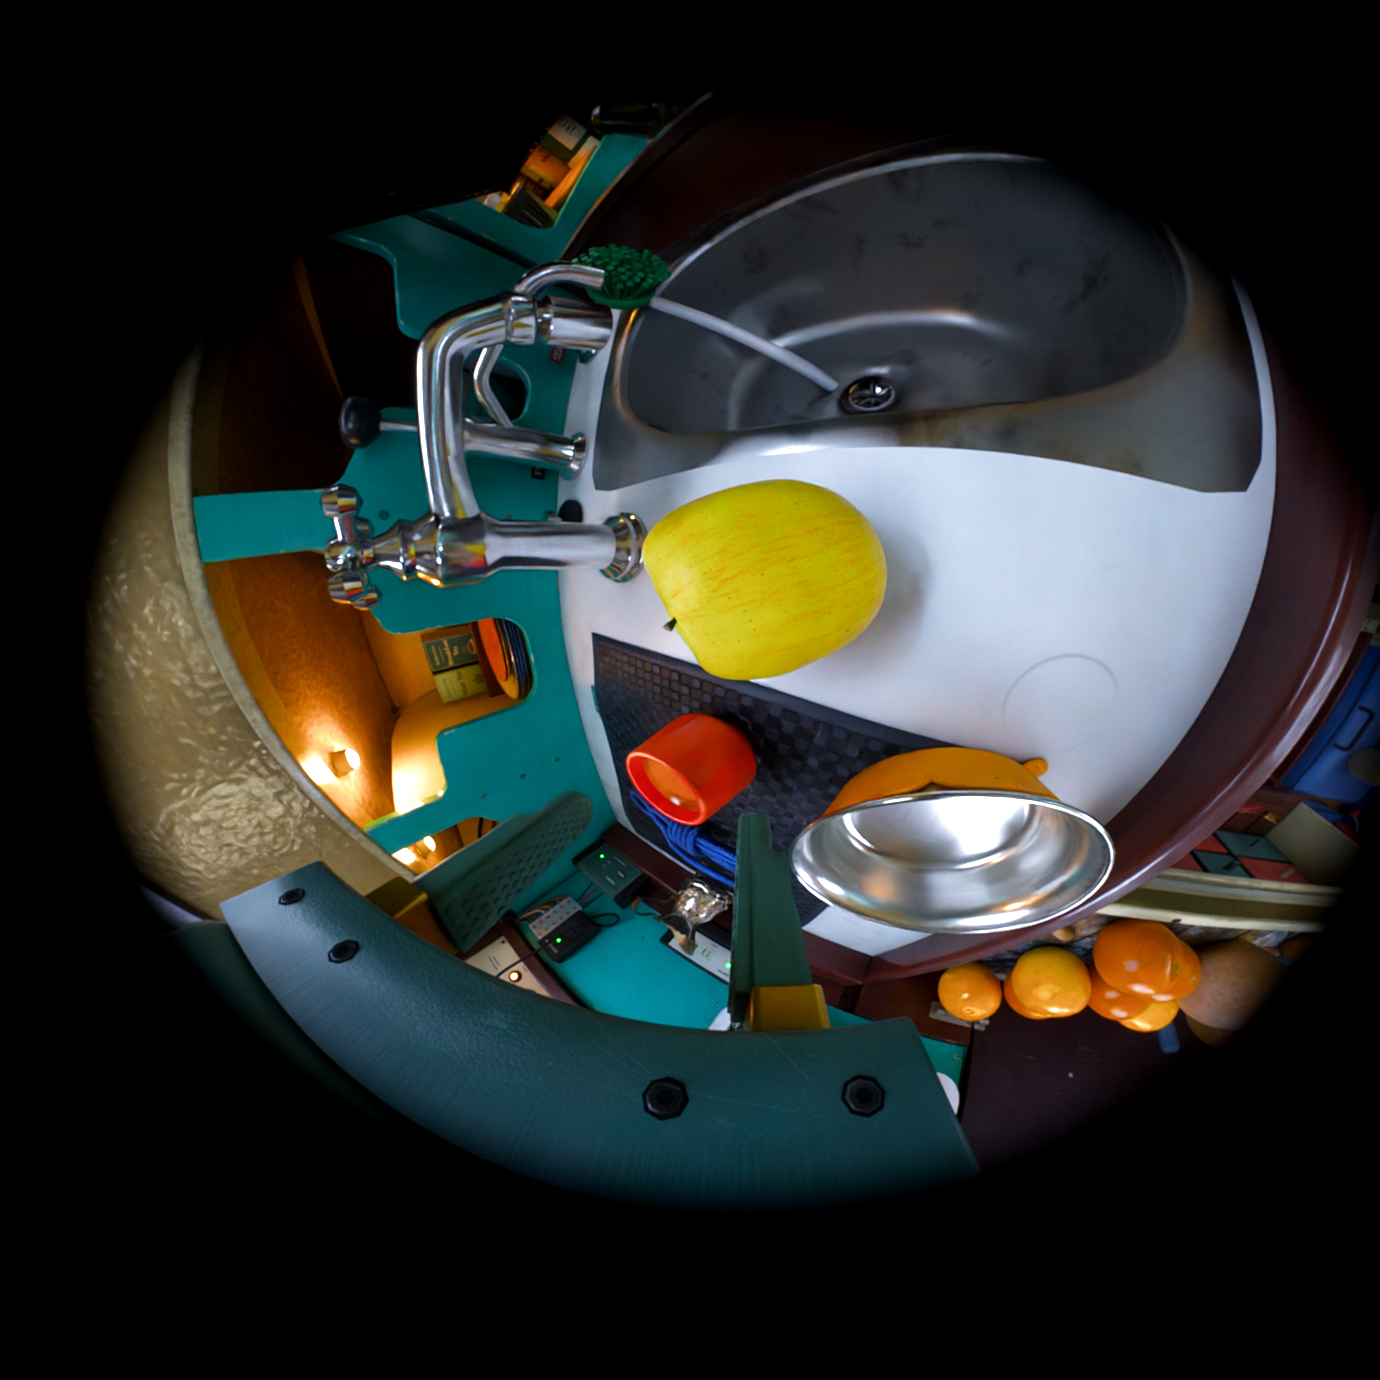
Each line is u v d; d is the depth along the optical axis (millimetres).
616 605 206
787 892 50
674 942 234
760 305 122
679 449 133
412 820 143
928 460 80
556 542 128
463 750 193
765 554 56
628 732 251
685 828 217
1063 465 52
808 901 202
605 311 51
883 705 123
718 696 172
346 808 97
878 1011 136
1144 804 50
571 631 262
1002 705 92
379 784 177
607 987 165
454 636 341
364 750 176
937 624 100
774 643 66
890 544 100
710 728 147
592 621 232
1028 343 70
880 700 123
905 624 107
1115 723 63
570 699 299
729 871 257
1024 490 65
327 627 160
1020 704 88
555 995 131
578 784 329
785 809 174
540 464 164
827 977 188
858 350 149
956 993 116
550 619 255
